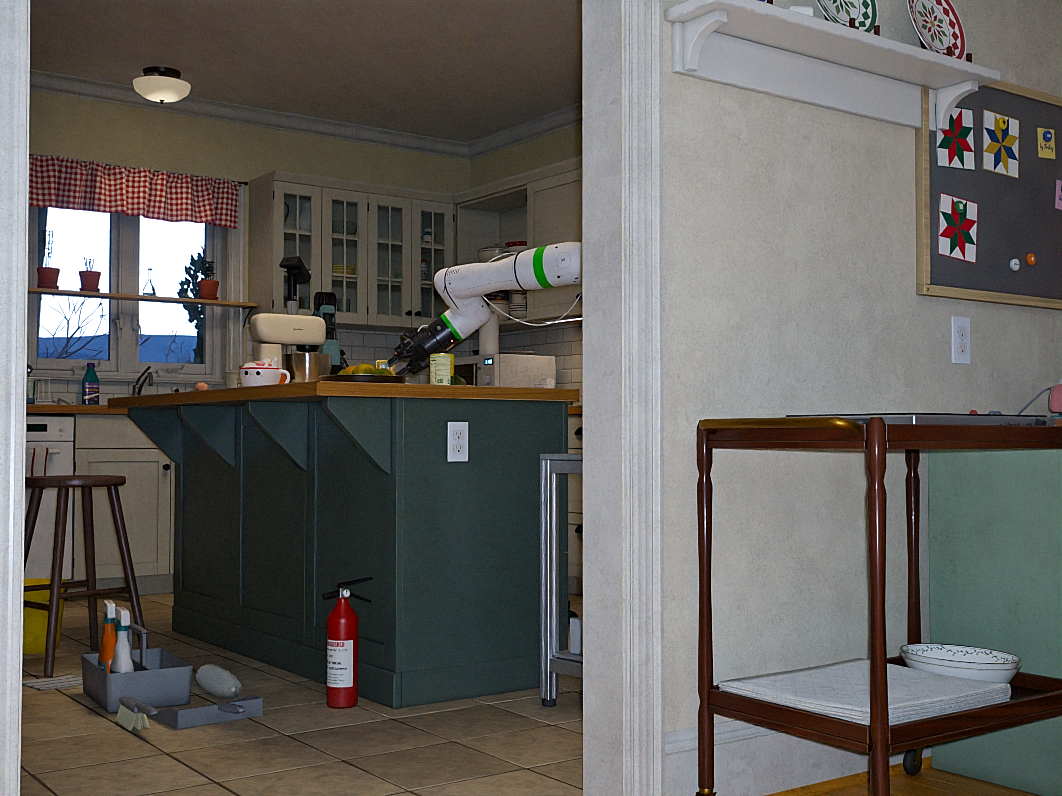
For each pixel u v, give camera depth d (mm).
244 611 4344
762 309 2634
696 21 2462
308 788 2697
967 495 2806
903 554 2889
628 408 2395
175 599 4891
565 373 6965
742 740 2546
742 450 2589
